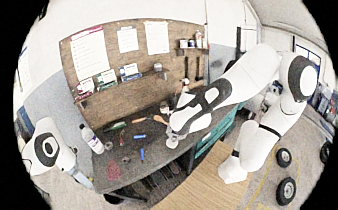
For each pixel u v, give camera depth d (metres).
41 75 0.205
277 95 1.696
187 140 0.597
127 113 0.845
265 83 0.172
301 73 0.069
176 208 0.327
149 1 0.516
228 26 1.230
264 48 0.140
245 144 0.286
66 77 0.390
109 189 0.303
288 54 0.104
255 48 0.163
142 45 0.676
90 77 0.528
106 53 0.536
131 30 0.563
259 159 0.208
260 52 0.150
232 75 0.214
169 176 1.030
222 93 0.214
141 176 0.407
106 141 0.591
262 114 1.882
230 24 1.241
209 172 0.507
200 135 0.622
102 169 0.397
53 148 0.089
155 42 0.724
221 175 0.457
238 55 1.677
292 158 0.667
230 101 0.223
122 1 0.401
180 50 0.833
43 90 0.255
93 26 0.373
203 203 0.337
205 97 0.247
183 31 0.821
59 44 0.244
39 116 0.241
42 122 0.083
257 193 0.579
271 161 0.879
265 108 1.926
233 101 0.225
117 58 0.606
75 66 0.415
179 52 0.856
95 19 0.365
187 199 0.373
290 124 0.147
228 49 1.479
